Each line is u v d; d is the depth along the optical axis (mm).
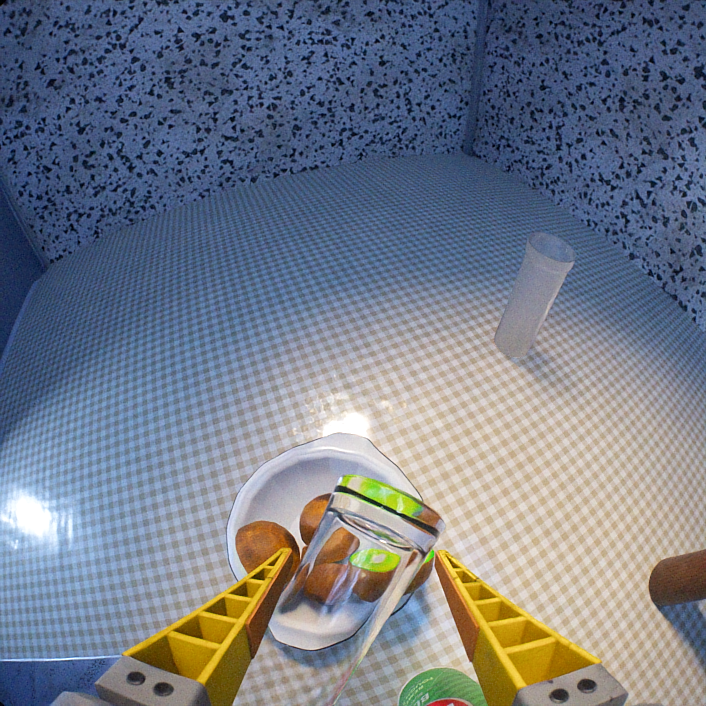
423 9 525
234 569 218
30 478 278
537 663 55
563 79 496
